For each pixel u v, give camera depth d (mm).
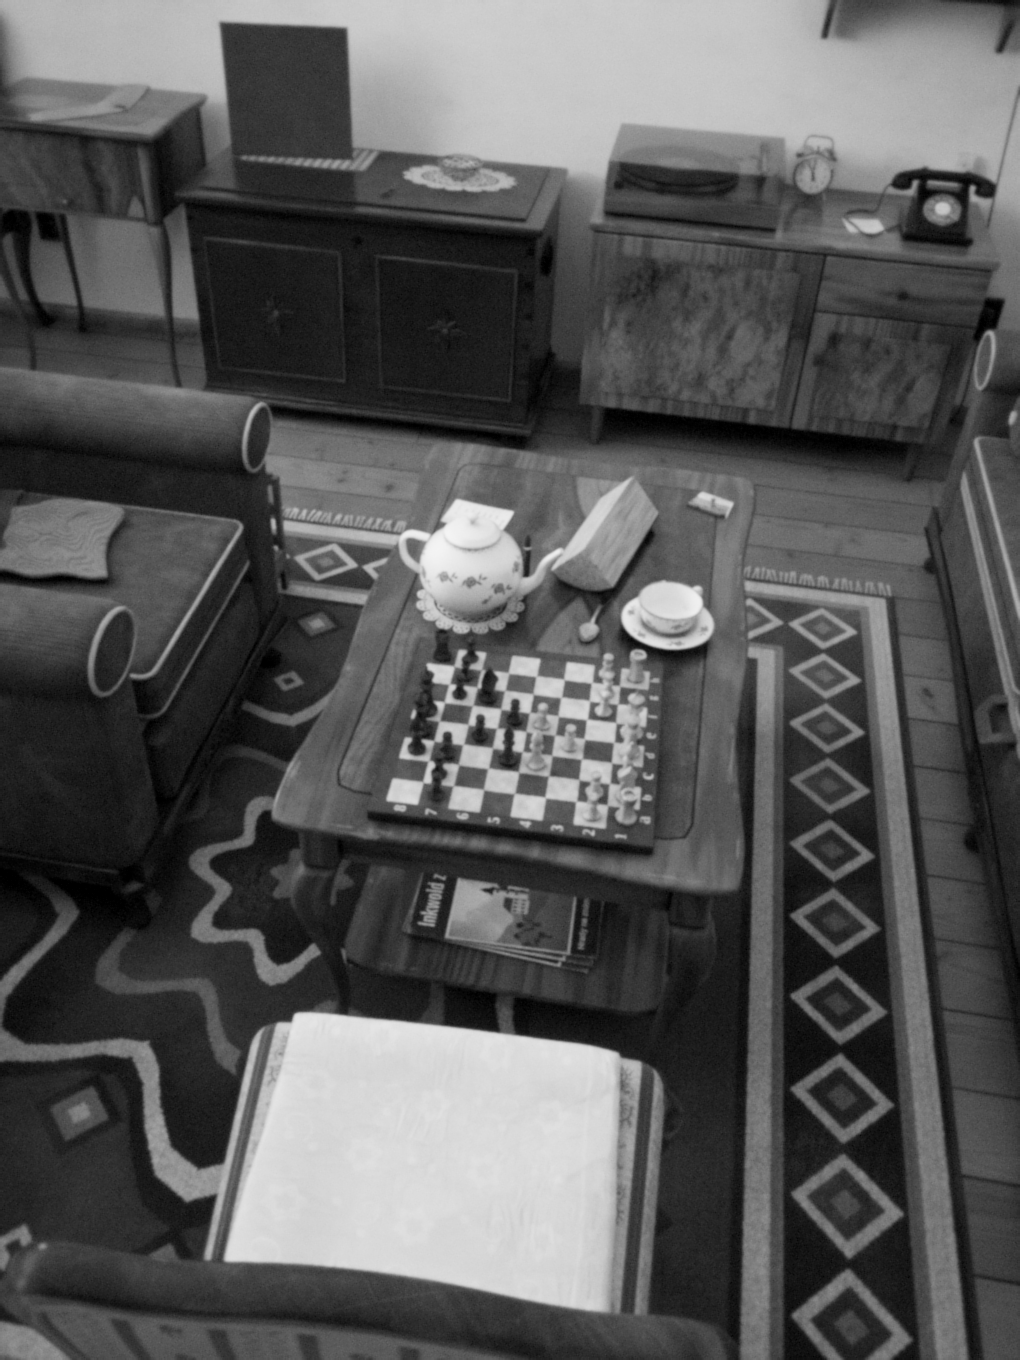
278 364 3271
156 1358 818
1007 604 2180
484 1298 735
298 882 1647
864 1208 1727
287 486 3149
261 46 3041
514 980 1799
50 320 3810
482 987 1793
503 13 3102
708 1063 1896
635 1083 1355
